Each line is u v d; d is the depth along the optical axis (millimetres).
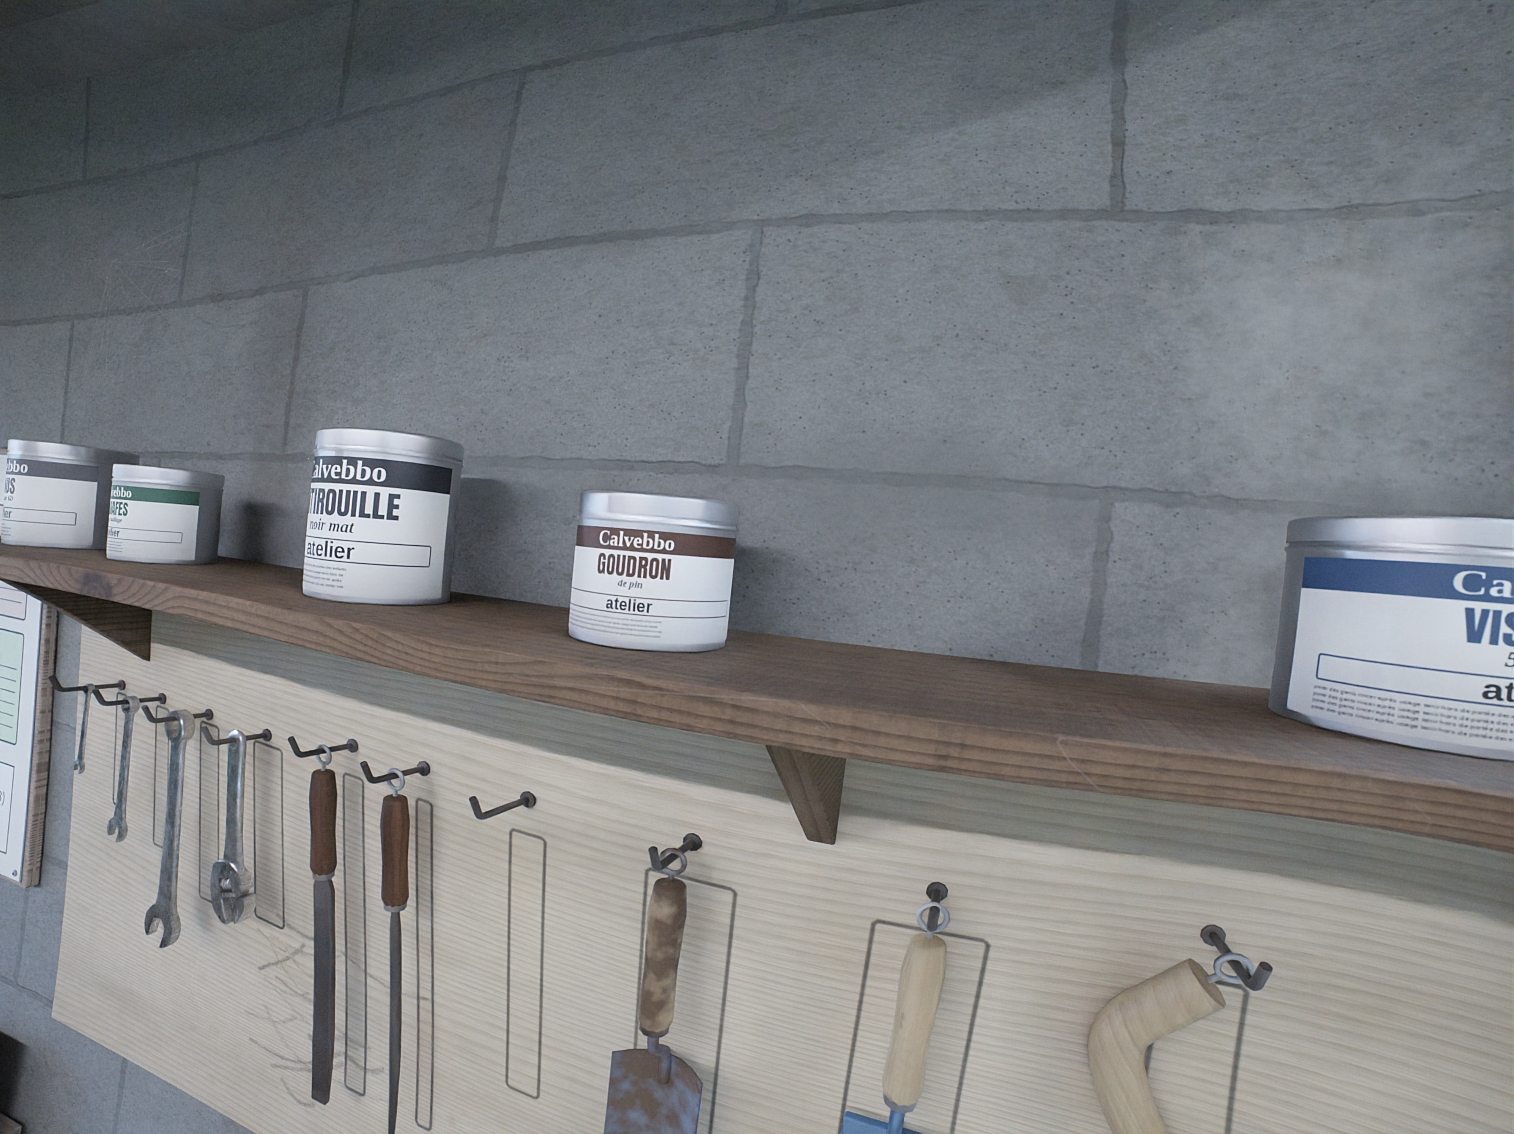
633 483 516
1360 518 258
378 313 610
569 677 300
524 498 547
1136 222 405
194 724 624
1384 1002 336
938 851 419
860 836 435
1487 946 324
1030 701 297
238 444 677
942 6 445
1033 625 426
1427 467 352
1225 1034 360
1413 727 239
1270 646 379
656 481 510
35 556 493
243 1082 639
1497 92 345
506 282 560
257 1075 632
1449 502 348
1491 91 346
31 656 795
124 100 775
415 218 599
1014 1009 400
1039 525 425
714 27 503
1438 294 351
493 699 528
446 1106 549
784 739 269
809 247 475
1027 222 427
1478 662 231
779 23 485
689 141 508
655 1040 428
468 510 566
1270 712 298
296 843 609
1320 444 370
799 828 448
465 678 319
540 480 541
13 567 477
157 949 690
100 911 727
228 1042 648
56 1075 785
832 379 469
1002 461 433
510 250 560
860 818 435
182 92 736
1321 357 370
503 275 561
